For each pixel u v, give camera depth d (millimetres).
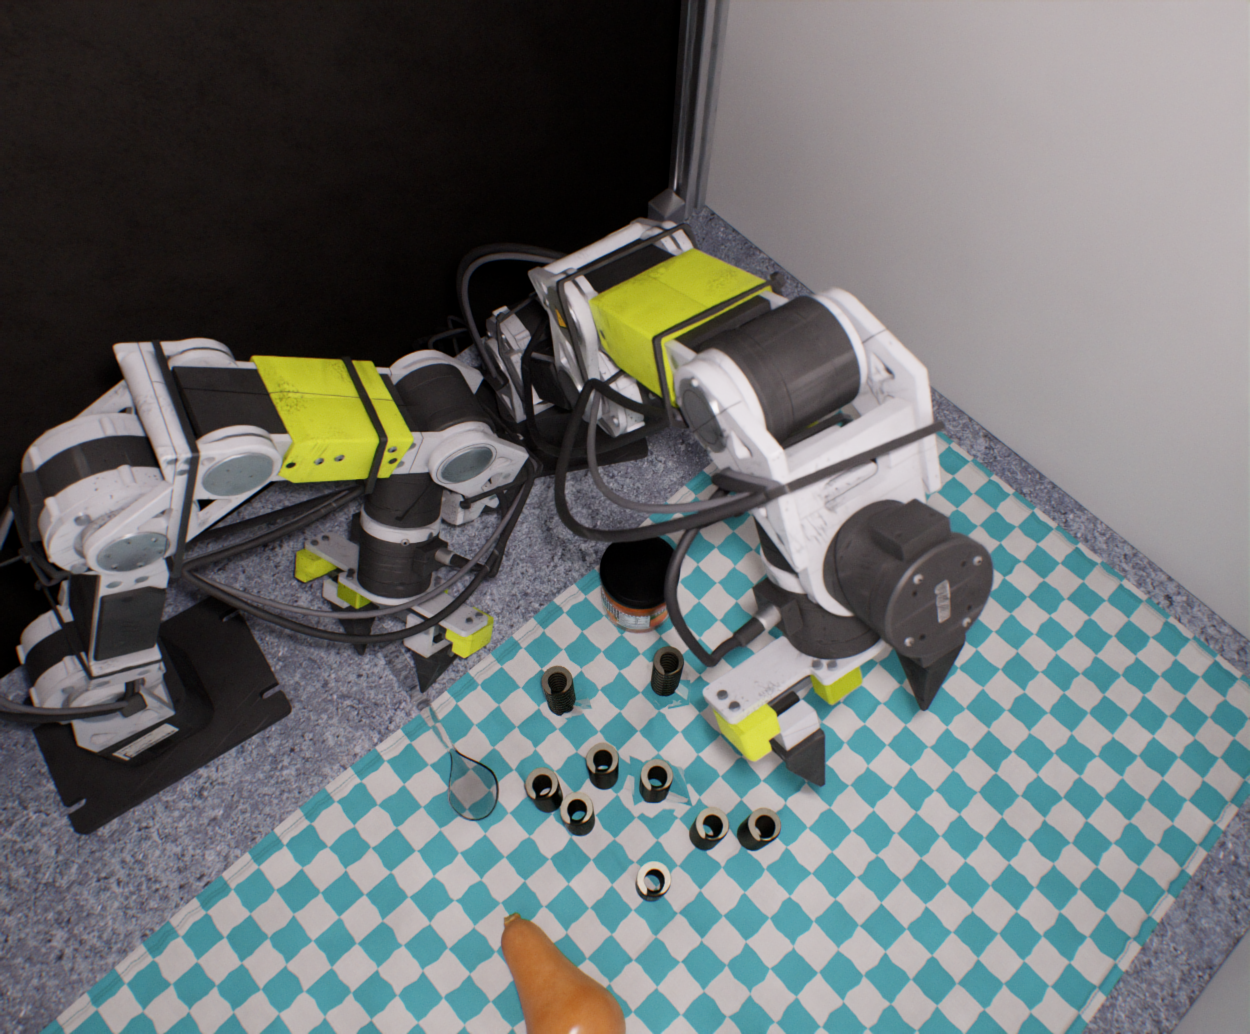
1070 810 763
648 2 1239
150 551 526
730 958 714
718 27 814
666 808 754
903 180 782
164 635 804
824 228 895
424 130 1107
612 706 792
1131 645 820
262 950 714
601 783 736
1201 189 597
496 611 826
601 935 719
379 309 1269
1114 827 758
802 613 481
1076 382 782
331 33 928
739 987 703
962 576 396
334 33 931
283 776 767
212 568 840
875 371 420
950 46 667
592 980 672
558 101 1244
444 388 613
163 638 754
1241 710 798
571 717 781
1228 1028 650
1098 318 723
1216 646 822
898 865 744
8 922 720
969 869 744
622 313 473
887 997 706
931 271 825
